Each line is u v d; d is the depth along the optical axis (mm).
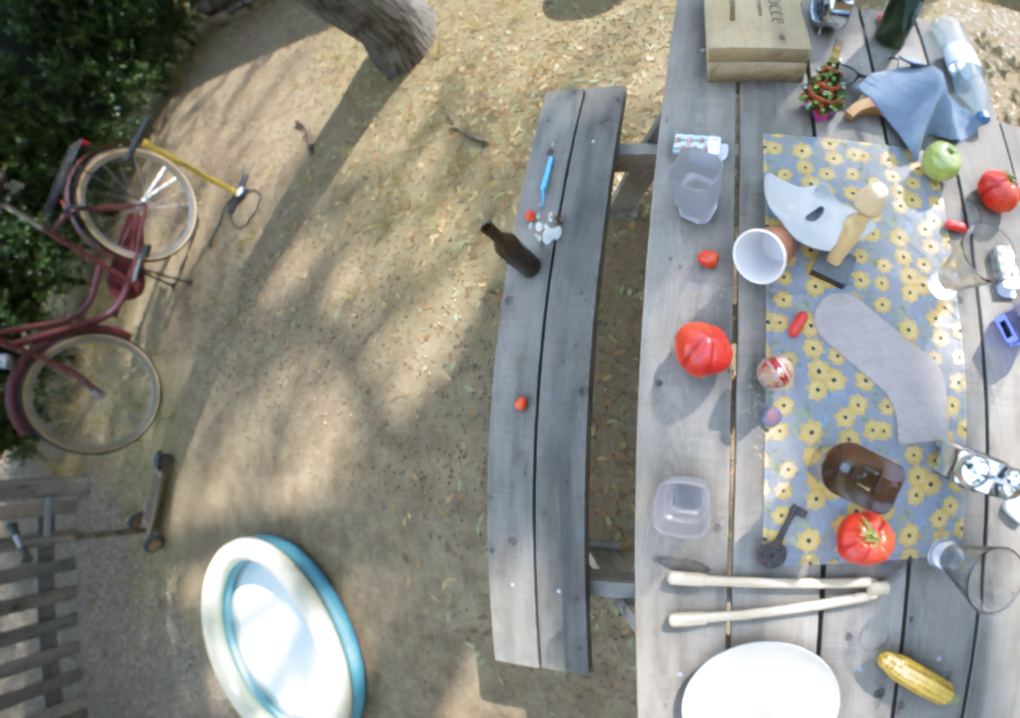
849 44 730
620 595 884
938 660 555
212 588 1015
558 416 904
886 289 643
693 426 609
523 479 881
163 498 1207
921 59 730
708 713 536
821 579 565
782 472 599
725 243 652
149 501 1138
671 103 694
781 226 601
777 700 543
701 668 534
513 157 1486
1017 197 615
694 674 552
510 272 952
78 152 1118
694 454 603
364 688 1110
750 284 642
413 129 1513
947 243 659
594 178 993
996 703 540
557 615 835
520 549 856
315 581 1136
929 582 577
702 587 574
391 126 1522
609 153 1005
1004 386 626
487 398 1336
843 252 550
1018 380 628
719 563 580
